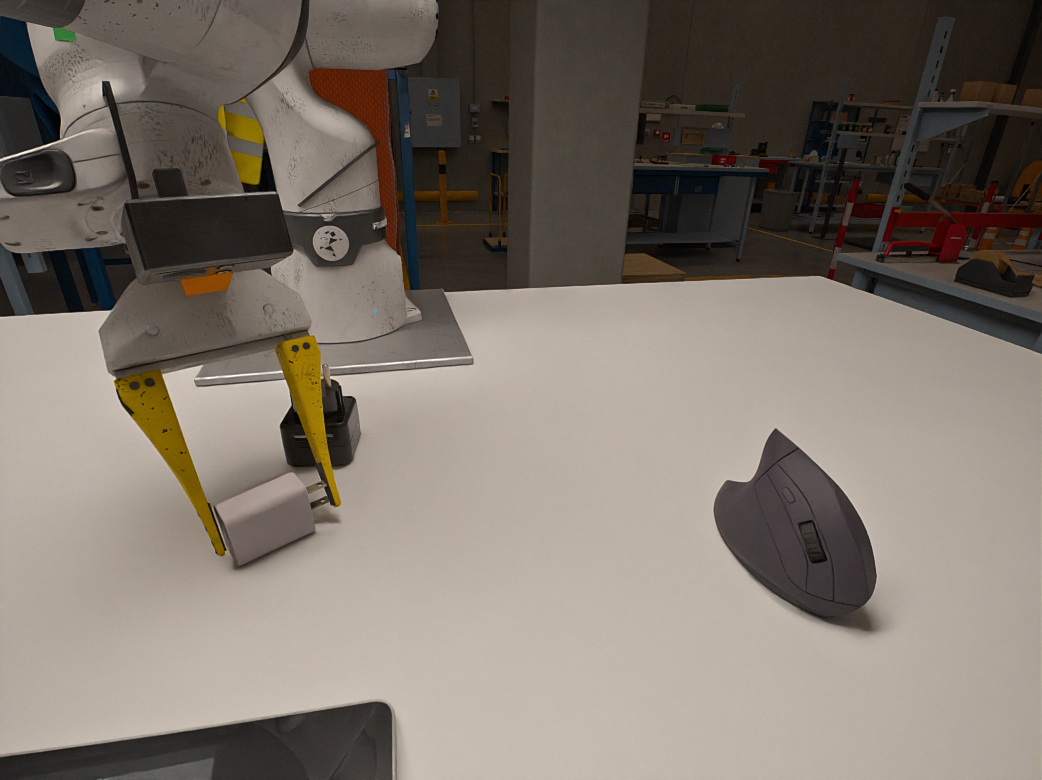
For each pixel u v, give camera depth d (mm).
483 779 204
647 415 477
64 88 278
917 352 638
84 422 440
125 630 259
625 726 224
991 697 236
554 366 571
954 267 2010
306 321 335
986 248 6147
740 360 600
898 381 558
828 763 211
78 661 242
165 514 339
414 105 7146
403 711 228
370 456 407
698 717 228
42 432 424
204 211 238
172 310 290
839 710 231
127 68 278
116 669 240
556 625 271
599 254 2370
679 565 311
